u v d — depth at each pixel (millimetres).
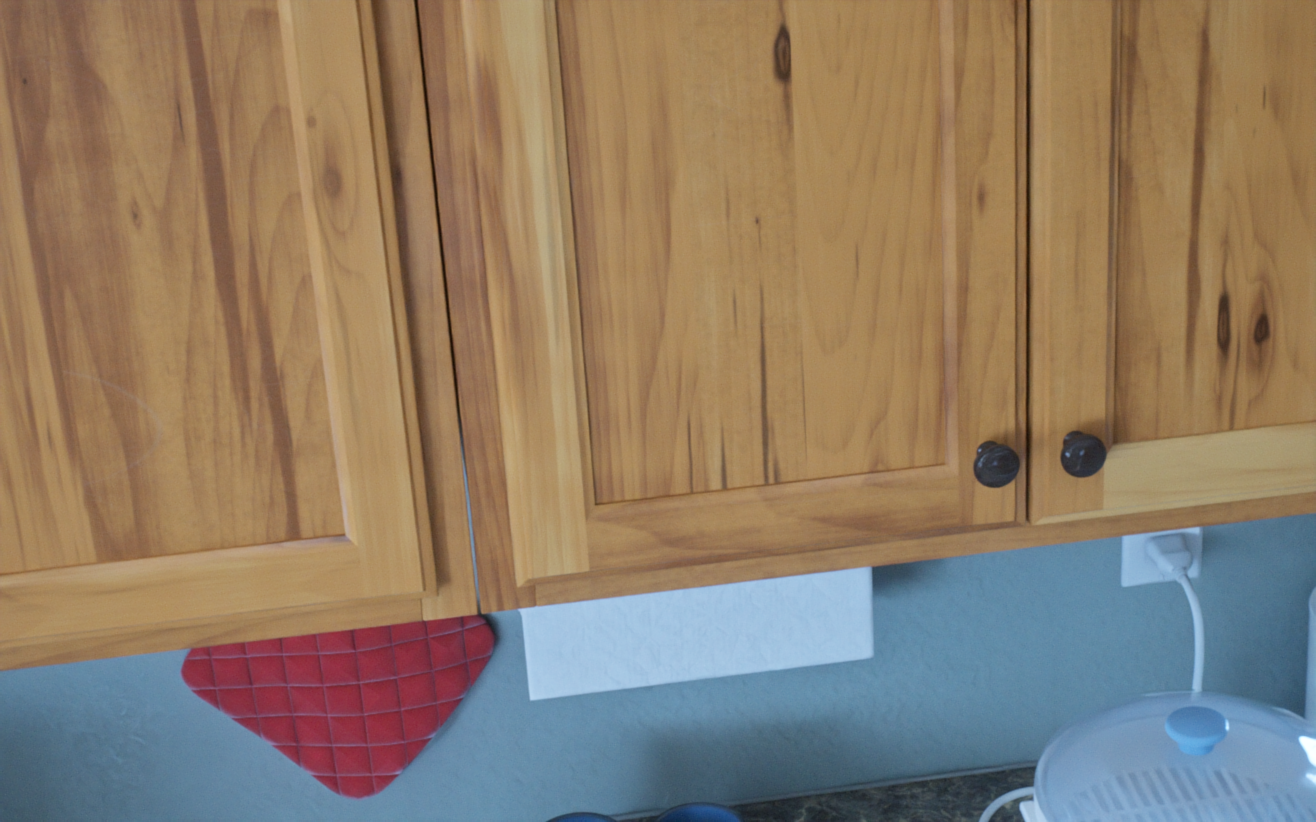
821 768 2260
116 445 1686
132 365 1663
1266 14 1663
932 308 1723
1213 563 2223
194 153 1607
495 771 2216
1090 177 1689
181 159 1607
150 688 2135
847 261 1700
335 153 1612
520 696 2186
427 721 2143
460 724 2190
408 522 1732
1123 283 1735
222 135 1604
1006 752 2280
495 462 1744
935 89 1655
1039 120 1671
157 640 1768
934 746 2266
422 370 1707
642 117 1637
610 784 2237
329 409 1693
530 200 1643
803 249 1692
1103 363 1750
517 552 1759
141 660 2122
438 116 1632
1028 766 2281
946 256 1704
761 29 1622
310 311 1664
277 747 2155
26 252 1620
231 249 1638
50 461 1685
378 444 1703
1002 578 2200
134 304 1645
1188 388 1777
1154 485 1798
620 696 2200
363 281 1652
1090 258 1715
